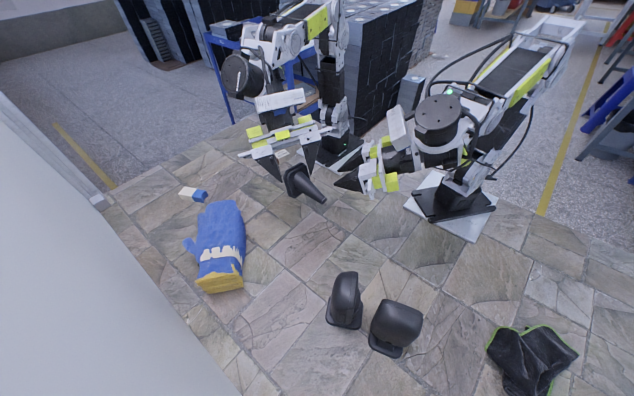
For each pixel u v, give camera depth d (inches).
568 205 66.03
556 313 21.81
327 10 21.47
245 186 33.75
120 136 96.28
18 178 13.62
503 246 26.30
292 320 22.26
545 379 18.38
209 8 116.24
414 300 23.00
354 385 19.02
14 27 155.21
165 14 125.59
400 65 85.34
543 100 101.83
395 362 19.89
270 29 18.36
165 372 10.10
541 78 18.49
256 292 24.07
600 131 70.81
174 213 31.07
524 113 21.35
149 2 128.75
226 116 103.14
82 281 10.13
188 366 13.30
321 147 37.45
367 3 74.51
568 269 24.38
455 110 13.50
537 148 81.94
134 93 120.82
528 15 177.27
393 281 24.26
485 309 22.25
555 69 17.53
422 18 111.37
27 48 162.82
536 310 22.03
